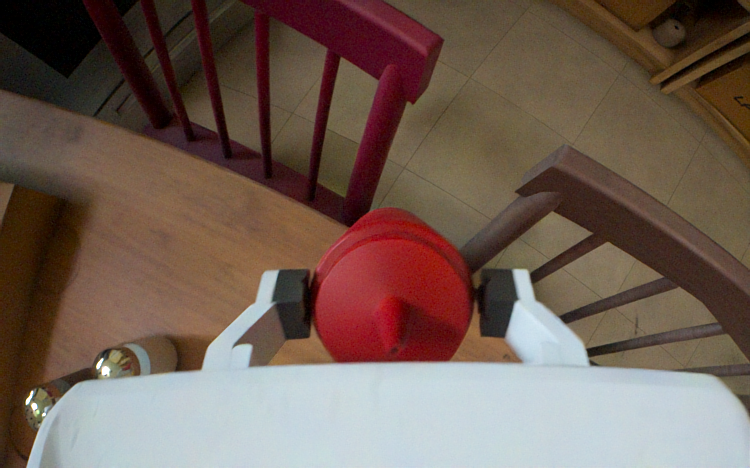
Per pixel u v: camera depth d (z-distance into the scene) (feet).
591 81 2.974
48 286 0.924
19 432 1.029
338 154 2.973
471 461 0.335
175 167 0.901
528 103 3.006
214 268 1.011
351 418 0.342
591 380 0.373
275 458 0.325
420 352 0.468
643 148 3.232
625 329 3.756
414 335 0.456
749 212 3.531
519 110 3.021
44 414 0.789
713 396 0.379
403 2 2.541
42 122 0.746
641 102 3.075
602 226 1.011
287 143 2.876
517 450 0.341
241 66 2.559
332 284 0.421
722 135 3.186
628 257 3.550
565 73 2.930
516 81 2.925
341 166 3.010
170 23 1.755
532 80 2.933
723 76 2.392
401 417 0.345
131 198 0.903
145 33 1.664
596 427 0.354
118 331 1.011
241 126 2.758
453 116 2.984
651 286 1.240
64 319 0.966
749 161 3.266
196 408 0.336
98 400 0.333
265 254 1.023
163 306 1.016
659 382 0.380
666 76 2.800
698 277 1.019
